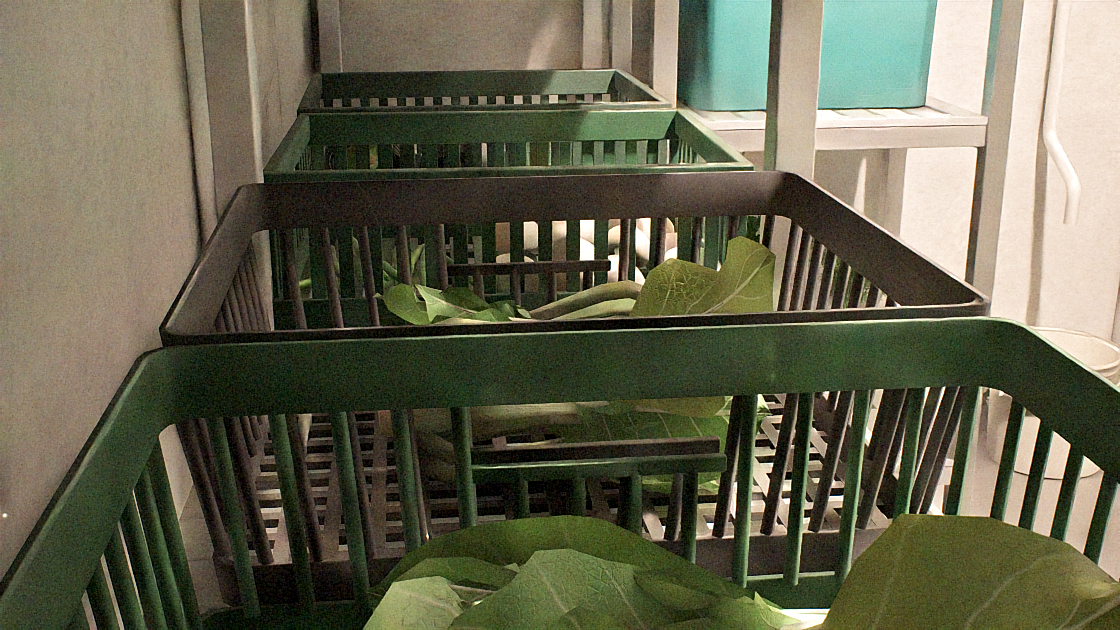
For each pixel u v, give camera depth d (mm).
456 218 868
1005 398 2060
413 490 557
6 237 474
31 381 498
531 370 550
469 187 865
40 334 512
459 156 1228
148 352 527
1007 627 300
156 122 753
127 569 453
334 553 642
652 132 1235
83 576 402
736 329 557
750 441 569
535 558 467
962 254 2142
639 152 1290
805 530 630
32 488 495
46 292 522
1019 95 2070
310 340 541
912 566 329
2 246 469
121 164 661
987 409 2221
